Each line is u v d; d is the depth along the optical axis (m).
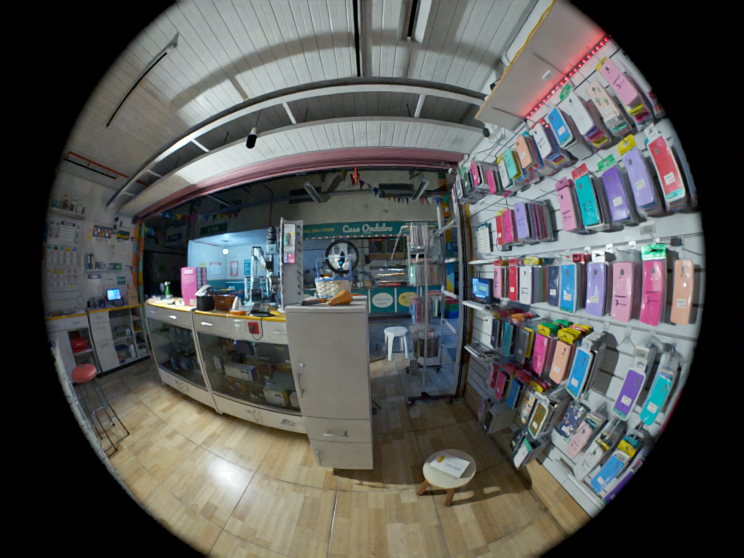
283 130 1.048
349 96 1.136
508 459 0.631
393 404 1.603
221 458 0.600
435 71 0.833
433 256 6.497
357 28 0.471
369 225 5.249
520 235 0.722
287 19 0.327
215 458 0.571
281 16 0.290
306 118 1.344
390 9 0.342
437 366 2.164
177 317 1.066
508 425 0.764
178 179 1.163
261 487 0.497
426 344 1.553
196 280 1.225
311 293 5.205
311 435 0.766
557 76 0.247
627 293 0.190
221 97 0.773
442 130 1.122
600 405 0.231
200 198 5.050
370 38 0.580
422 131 1.160
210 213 4.918
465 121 1.309
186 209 5.185
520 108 0.573
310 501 0.491
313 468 0.781
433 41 0.562
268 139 1.103
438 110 1.271
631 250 0.194
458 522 0.281
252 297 1.867
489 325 1.283
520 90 0.453
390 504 0.506
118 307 0.943
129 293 1.215
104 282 0.803
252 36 0.364
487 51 0.521
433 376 2.084
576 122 0.254
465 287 1.635
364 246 7.663
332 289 0.951
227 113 0.771
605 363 0.291
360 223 5.247
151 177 1.229
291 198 4.989
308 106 1.192
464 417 1.247
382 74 0.910
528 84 0.393
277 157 1.367
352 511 0.452
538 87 0.378
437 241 6.013
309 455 0.902
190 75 0.397
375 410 1.513
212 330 1.083
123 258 1.239
